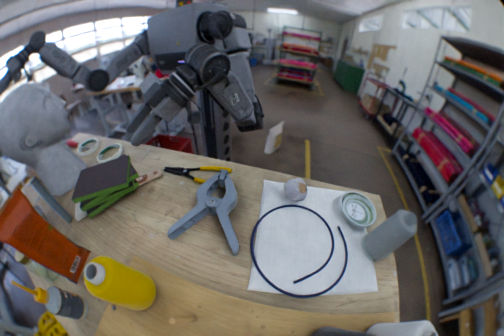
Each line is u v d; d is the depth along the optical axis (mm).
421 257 897
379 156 1928
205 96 802
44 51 179
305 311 197
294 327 169
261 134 2059
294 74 3871
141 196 336
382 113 2708
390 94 2659
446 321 401
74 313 114
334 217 323
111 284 111
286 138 2028
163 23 414
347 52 5498
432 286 683
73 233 239
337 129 2350
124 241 256
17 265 450
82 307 135
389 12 2019
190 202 336
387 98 2790
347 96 3998
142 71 1370
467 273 487
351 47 4986
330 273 240
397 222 198
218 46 434
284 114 2557
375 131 2509
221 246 274
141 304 151
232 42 408
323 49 7483
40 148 213
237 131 2084
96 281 102
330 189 379
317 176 1569
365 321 160
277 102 2943
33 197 271
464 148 715
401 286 768
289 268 249
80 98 3293
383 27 2485
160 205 324
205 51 238
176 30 419
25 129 153
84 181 263
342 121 2606
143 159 426
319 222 314
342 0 2903
